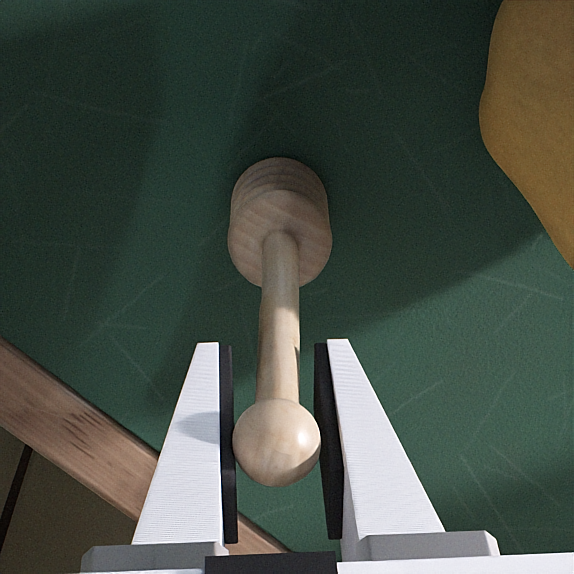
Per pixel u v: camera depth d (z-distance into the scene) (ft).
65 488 2.441
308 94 0.795
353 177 0.829
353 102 0.800
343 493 0.554
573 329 0.909
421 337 0.902
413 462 0.963
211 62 0.777
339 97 0.798
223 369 0.597
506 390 0.933
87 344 0.882
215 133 0.804
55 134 0.794
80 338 0.879
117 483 0.952
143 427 0.924
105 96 0.783
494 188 0.842
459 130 0.817
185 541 0.481
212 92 0.788
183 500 0.503
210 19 0.761
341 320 0.889
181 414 0.556
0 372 0.890
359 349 0.904
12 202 0.817
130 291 0.862
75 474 0.945
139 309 0.870
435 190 0.840
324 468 0.577
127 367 0.895
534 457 0.969
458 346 0.909
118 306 0.867
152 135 0.801
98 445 0.932
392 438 0.547
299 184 0.783
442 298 0.886
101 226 0.833
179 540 0.481
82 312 0.867
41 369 0.894
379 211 0.845
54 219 0.827
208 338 0.888
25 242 0.834
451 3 0.769
